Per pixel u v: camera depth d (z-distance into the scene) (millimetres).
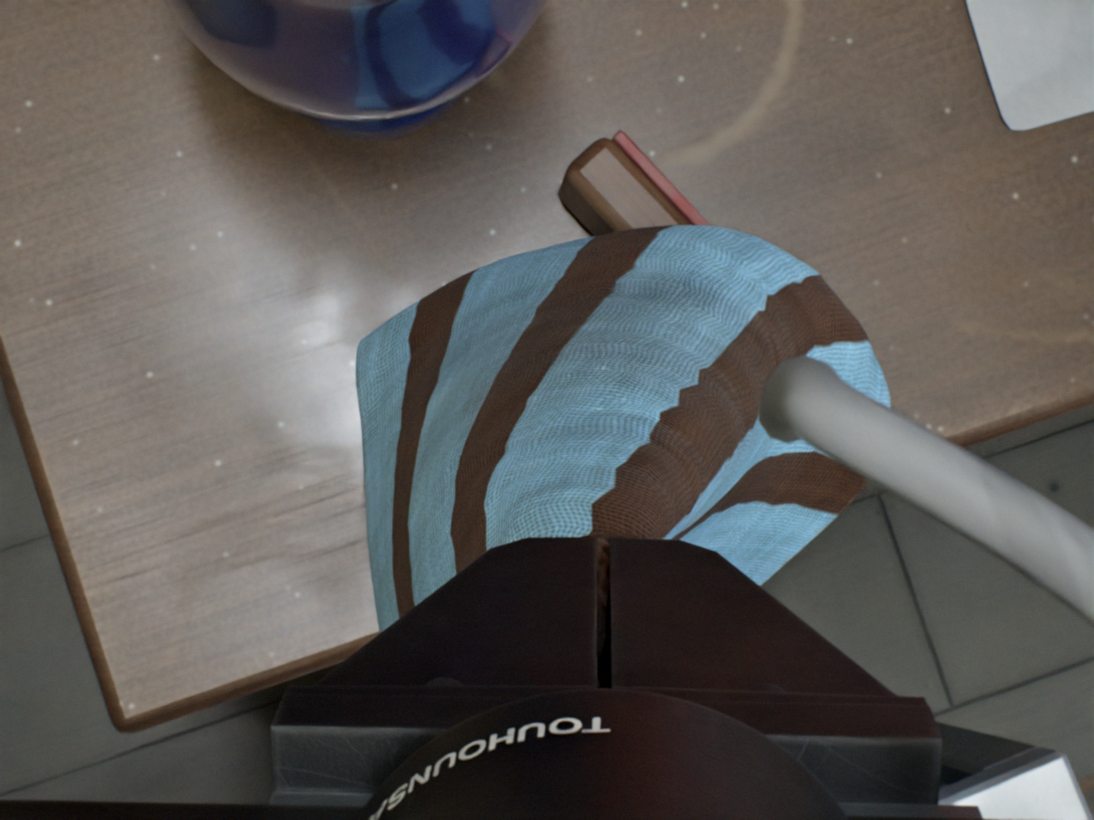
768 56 504
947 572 1262
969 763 488
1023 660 1259
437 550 374
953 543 1263
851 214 502
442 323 459
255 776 1231
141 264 493
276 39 379
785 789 197
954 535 1264
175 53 497
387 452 452
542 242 498
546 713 201
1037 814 457
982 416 500
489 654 258
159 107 496
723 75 503
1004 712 1256
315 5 362
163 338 492
